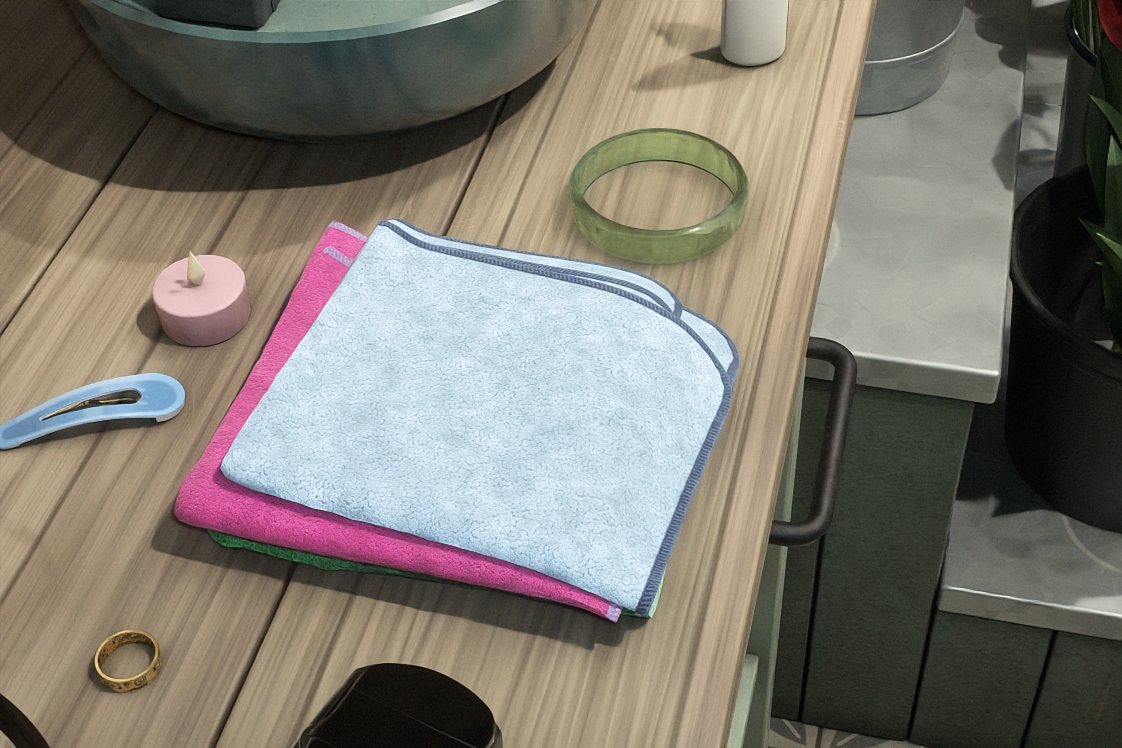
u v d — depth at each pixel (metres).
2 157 0.731
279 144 0.732
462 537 0.528
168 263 0.677
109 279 0.671
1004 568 1.281
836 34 0.779
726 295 0.652
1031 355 1.246
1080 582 1.269
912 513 1.225
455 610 0.547
